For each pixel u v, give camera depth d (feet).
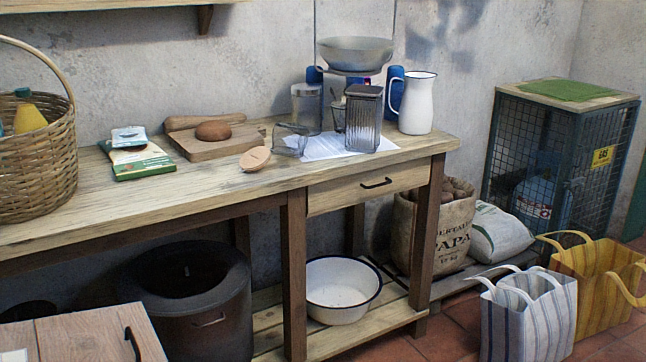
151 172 4.747
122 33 5.273
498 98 8.484
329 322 6.382
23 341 3.069
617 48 8.531
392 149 5.413
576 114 7.344
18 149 3.668
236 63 6.023
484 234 7.820
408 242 7.296
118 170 4.700
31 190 3.844
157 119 5.777
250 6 5.866
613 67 8.653
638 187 8.672
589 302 6.605
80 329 3.249
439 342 6.817
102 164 5.021
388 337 6.899
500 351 6.114
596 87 8.311
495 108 8.575
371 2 6.677
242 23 5.888
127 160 4.935
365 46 6.018
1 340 3.049
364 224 8.056
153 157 5.032
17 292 5.659
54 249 3.975
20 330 3.154
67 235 3.872
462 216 7.324
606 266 7.401
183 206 4.284
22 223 3.944
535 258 8.223
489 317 6.117
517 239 7.966
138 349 2.998
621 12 8.357
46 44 4.960
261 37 6.068
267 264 7.338
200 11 5.472
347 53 5.290
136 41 5.370
